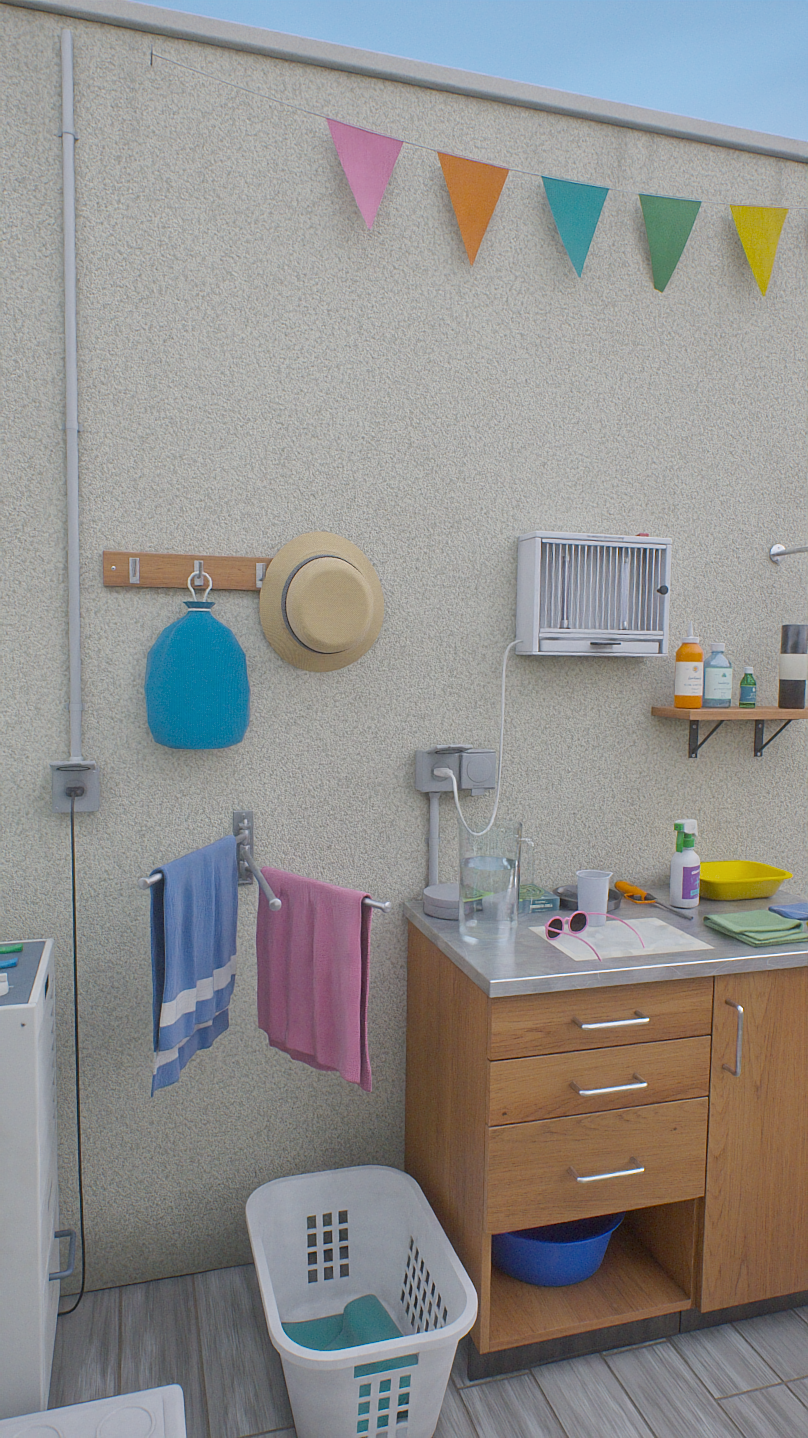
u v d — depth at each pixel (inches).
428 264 77.53
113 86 69.59
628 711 86.24
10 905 72.04
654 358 84.18
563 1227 78.52
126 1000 75.15
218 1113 78.06
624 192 82.07
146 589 73.10
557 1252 70.05
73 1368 67.97
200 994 67.64
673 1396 66.18
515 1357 68.16
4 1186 56.69
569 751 84.82
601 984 63.98
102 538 71.86
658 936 71.93
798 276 87.81
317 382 75.66
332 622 72.00
